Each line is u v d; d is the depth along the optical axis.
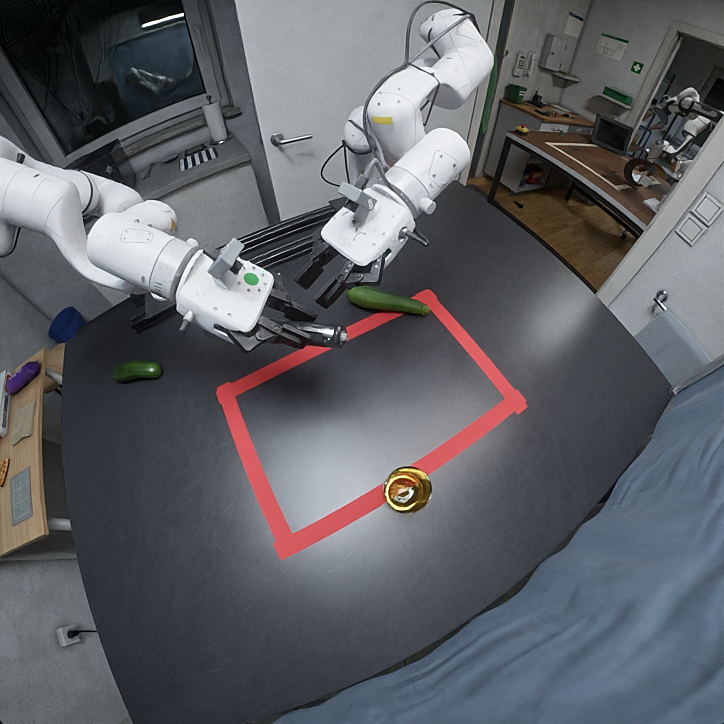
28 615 0.539
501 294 0.743
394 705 0.255
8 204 0.193
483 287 0.754
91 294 1.639
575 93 1.987
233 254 0.284
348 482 0.522
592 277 2.031
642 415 0.561
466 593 0.415
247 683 0.325
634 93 1.493
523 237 0.874
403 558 0.452
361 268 0.388
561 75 1.796
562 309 0.722
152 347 0.670
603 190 1.260
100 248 0.248
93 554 0.414
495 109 2.066
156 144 1.217
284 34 0.608
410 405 0.595
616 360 0.641
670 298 0.742
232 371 0.635
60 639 0.589
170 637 0.354
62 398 0.593
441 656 0.334
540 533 0.458
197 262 0.311
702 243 0.556
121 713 0.575
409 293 0.740
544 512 0.477
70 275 1.432
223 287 0.319
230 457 0.541
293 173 1.089
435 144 0.329
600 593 0.248
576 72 1.819
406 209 0.347
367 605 0.411
